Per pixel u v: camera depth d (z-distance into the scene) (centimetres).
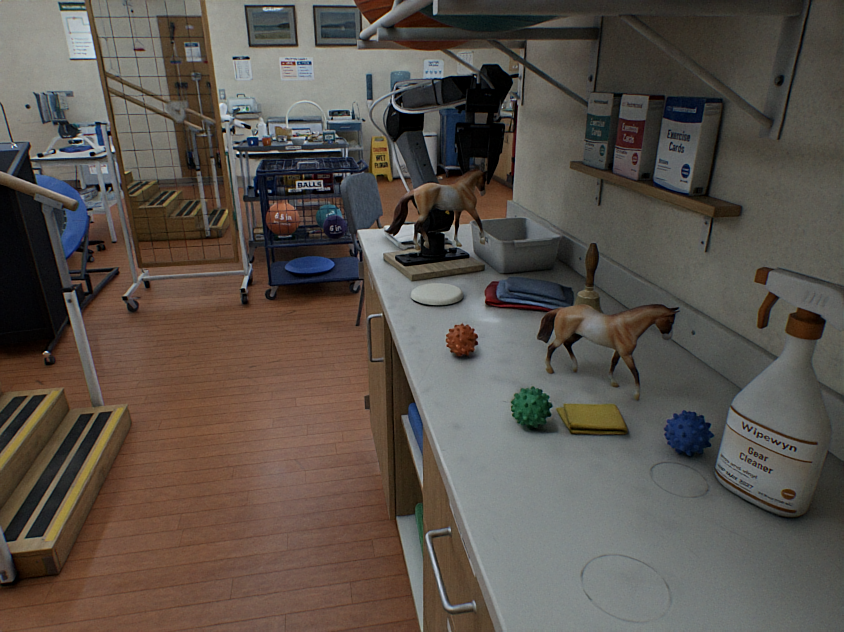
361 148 750.3
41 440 207.7
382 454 179.3
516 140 188.7
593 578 58.4
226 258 371.6
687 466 74.8
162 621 153.0
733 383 94.5
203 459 217.6
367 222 335.2
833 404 75.9
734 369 93.8
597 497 69.5
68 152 499.5
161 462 216.2
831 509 67.1
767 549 61.7
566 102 150.7
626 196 125.6
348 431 233.6
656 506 68.0
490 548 62.3
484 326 116.9
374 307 168.5
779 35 81.8
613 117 121.8
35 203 299.7
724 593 56.5
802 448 62.1
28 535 168.4
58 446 209.1
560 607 55.3
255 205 644.2
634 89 119.4
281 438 229.7
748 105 82.4
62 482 190.3
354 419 241.7
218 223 363.1
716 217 92.0
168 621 153.0
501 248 143.5
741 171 91.6
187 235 362.7
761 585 57.4
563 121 153.3
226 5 713.1
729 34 91.9
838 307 57.3
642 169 112.5
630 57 120.0
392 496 168.9
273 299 371.6
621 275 126.3
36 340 297.8
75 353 302.8
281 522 186.5
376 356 174.1
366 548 175.8
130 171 343.0
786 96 81.4
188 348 306.8
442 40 127.7
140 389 267.1
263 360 292.9
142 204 351.2
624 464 75.3
